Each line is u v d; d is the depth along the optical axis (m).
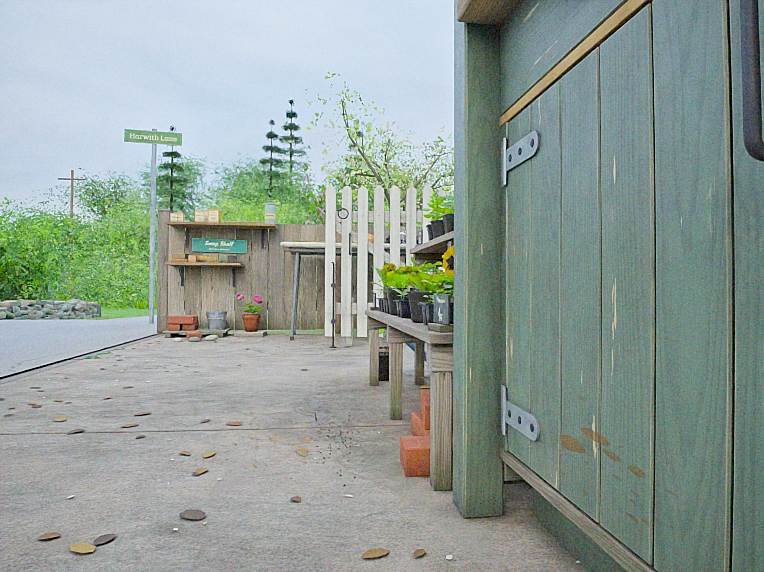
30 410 1.546
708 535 0.390
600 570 0.643
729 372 0.375
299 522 0.819
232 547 0.735
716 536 0.382
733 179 0.377
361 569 0.680
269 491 0.946
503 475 0.846
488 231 0.845
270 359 2.770
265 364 2.582
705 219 0.399
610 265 0.529
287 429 1.374
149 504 0.880
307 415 1.531
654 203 0.464
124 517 0.827
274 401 1.721
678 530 0.424
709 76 0.394
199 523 0.811
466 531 0.791
